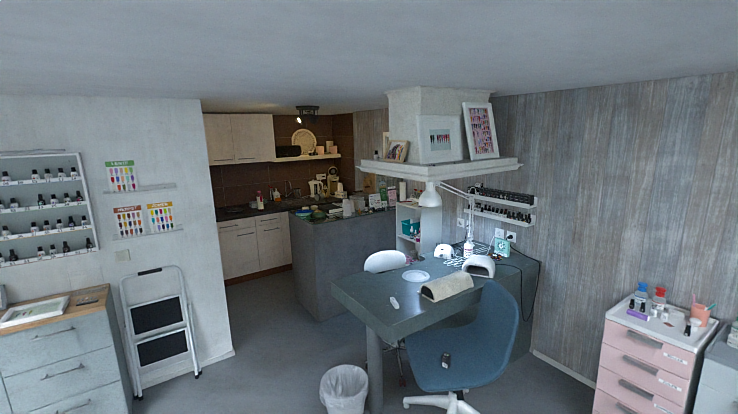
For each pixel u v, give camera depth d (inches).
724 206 66.63
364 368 102.03
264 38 33.09
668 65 54.64
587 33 34.02
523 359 104.46
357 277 91.86
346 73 54.84
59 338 72.77
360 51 39.50
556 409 85.96
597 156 83.90
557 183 93.02
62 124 77.49
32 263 78.58
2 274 76.09
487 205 113.51
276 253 166.68
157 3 23.65
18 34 30.30
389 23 29.22
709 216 68.62
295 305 139.59
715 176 67.08
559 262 95.71
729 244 66.81
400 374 94.85
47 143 76.62
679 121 70.35
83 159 80.57
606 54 44.63
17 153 70.41
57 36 31.11
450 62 47.50
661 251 75.94
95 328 76.08
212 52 38.45
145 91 72.81
